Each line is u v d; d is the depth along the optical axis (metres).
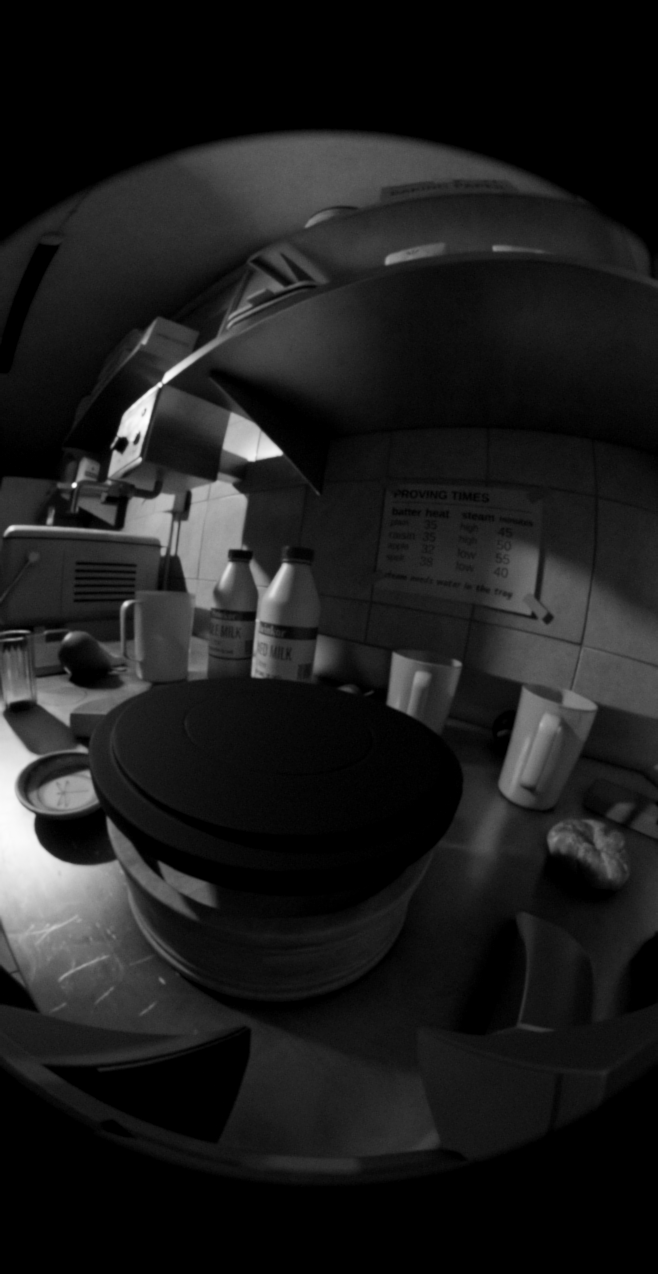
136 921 0.119
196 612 0.953
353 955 0.105
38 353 0.956
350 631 0.680
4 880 0.107
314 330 0.282
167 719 0.144
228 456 0.745
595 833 0.201
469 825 0.263
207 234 0.468
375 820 0.096
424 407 0.445
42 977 0.063
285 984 0.097
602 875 0.154
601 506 0.372
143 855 0.120
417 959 0.131
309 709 0.185
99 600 0.851
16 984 0.153
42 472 3.521
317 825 0.091
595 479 0.368
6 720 0.284
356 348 0.315
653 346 0.090
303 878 0.075
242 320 0.331
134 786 0.094
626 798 0.253
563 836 0.203
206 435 0.588
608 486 0.355
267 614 0.436
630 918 0.116
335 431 0.604
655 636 0.344
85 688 0.440
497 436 0.453
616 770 0.363
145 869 0.099
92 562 0.801
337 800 0.104
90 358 1.285
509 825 0.261
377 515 0.615
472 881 0.194
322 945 0.092
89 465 1.106
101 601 0.858
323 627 0.718
